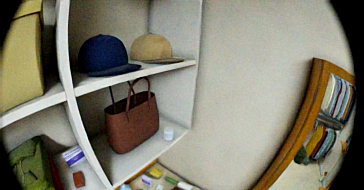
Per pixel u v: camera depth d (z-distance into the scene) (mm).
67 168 366
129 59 526
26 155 199
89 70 310
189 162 854
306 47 297
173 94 714
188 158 847
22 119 260
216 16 486
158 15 619
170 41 626
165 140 620
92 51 299
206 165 765
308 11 236
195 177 868
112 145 485
